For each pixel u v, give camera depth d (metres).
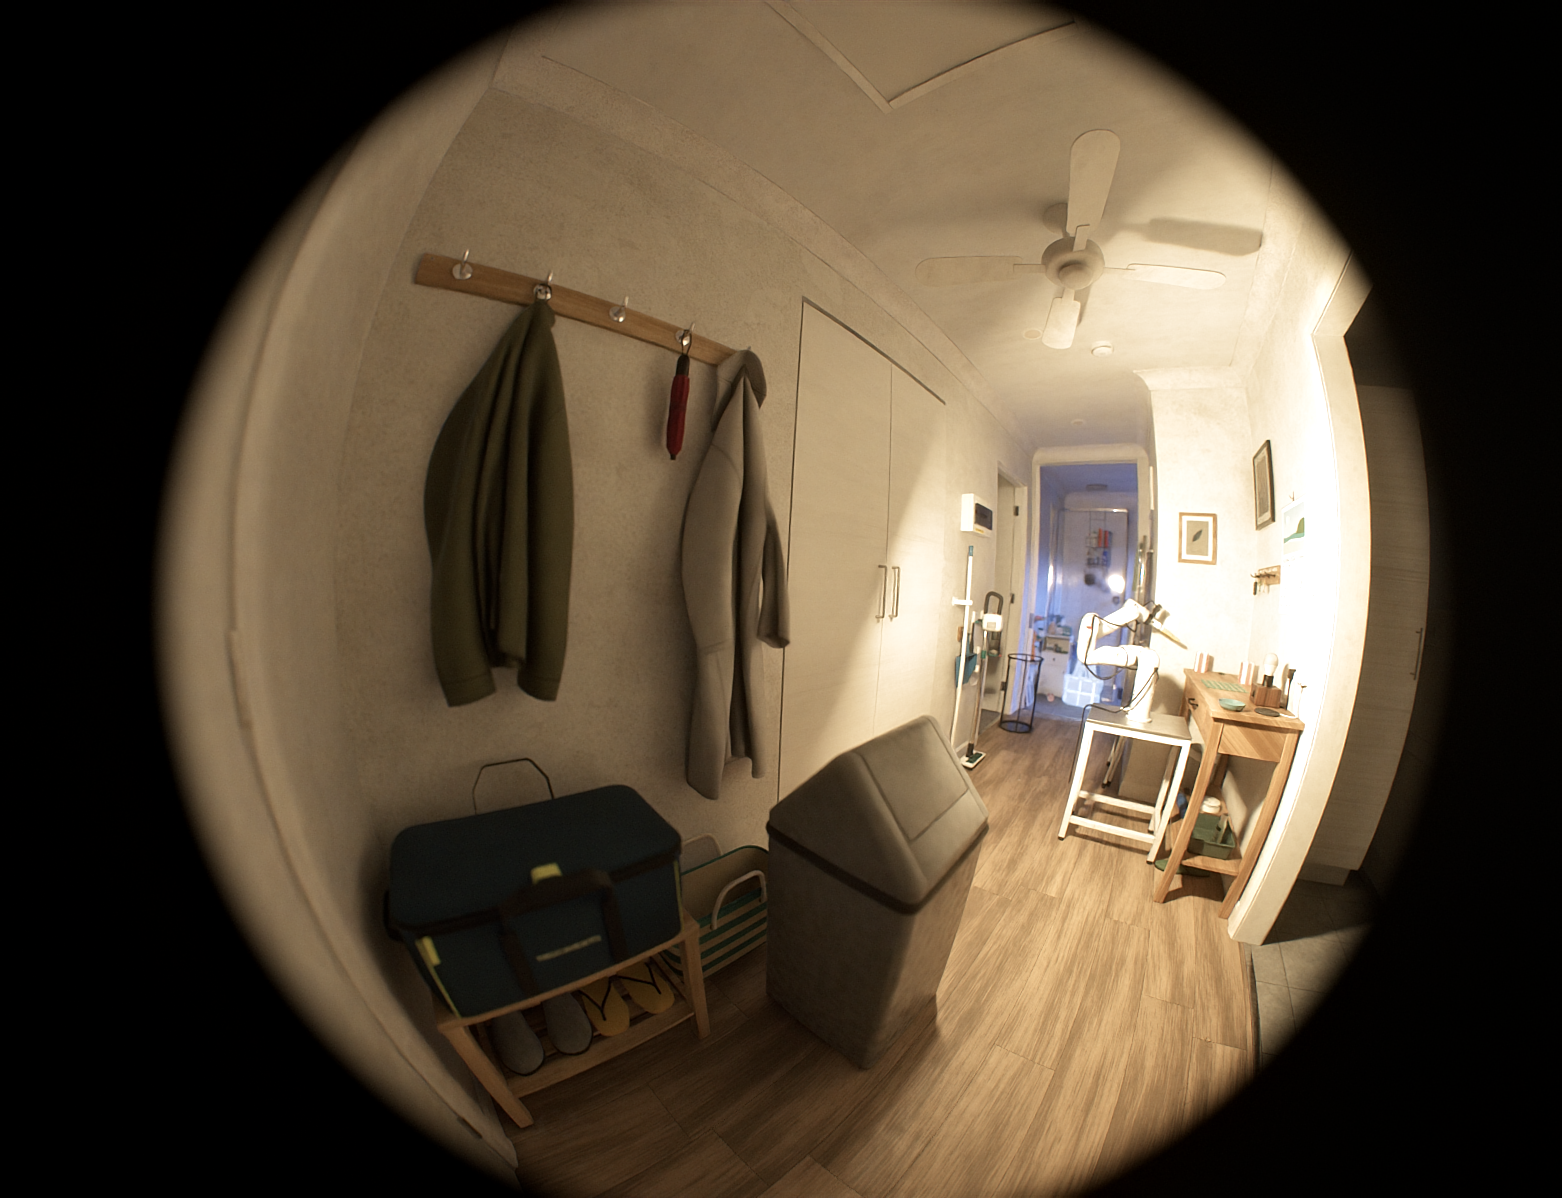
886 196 0.957
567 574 0.724
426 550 0.582
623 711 0.915
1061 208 0.825
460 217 0.469
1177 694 1.689
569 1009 0.574
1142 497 2.724
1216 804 1.227
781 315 1.136
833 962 0.685
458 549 0.560
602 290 0.741
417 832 0.476
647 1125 0.437
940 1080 0.577
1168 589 1.732
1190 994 0.604
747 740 1.177
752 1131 0.460
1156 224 0.747
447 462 0.580
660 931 0.603
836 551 1.422
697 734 1.009
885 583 1.595
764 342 1.103
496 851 0.495
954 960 0.971
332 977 0.169
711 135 0.723
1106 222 0.829
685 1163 0.365
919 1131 0.451
